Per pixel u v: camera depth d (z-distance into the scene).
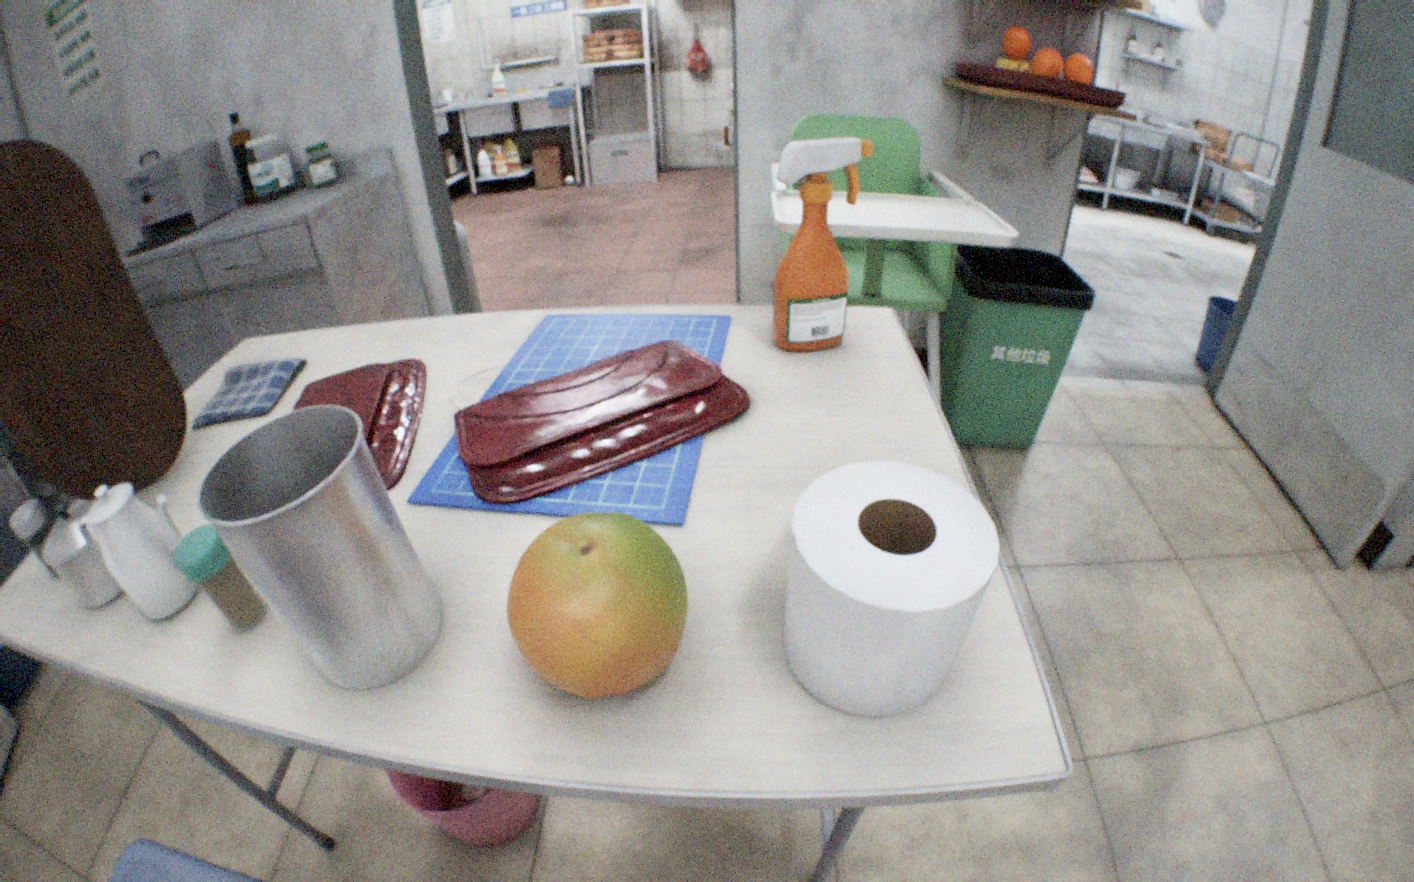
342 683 0.327
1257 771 0.839
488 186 4.876
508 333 0.716
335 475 0.264
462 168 4.729
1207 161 3.722
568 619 0.282
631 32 3.747
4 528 0.961
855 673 0.297
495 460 0.488
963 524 0.297
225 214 1.443
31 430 0.384
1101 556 1.332
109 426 0.445
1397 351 0.974
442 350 0.692
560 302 2.589
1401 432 0.973
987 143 1.433
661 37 4.154
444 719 0.321
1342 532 1.189
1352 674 0.945
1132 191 4.090
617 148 4.354
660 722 0.323
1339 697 0.910
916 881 0.813
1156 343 2.258
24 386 0.364
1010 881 0.790
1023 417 1.600
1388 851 0.612
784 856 0.865
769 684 0.341
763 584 0.400
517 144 4.431
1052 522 1.435
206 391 0.664
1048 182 1.479
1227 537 1.343
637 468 0.495
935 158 1.478
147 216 1.283
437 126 3.794
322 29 1.243
